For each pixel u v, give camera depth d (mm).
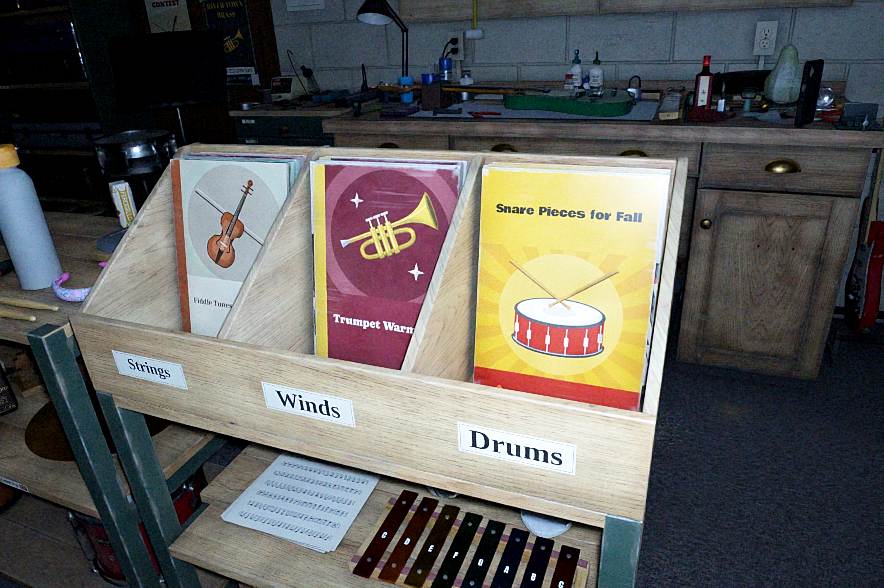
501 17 2470
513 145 2031
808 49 2147
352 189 868
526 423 630
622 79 2428
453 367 812
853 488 1646
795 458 1769
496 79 2617
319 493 1137
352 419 724
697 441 1866
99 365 881
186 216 988
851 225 1747
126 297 936
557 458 633
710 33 2244
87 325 850
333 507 1103
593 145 1933
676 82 2331
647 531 1563
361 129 2186
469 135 2043
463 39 2576
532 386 837
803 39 2140
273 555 1014
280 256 862
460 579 918
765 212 1823
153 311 989
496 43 2553
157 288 992
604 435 599
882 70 2089
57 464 1208
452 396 652
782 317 1942
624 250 752
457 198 811
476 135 2034
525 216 790
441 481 714
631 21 2327
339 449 757
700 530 1554
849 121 1625
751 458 1782
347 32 2779
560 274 789
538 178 773
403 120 2122
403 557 957
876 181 2050
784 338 1968
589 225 761
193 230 988
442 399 659
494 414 640
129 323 824
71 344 963
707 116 1812
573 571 914
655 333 628
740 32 2206
